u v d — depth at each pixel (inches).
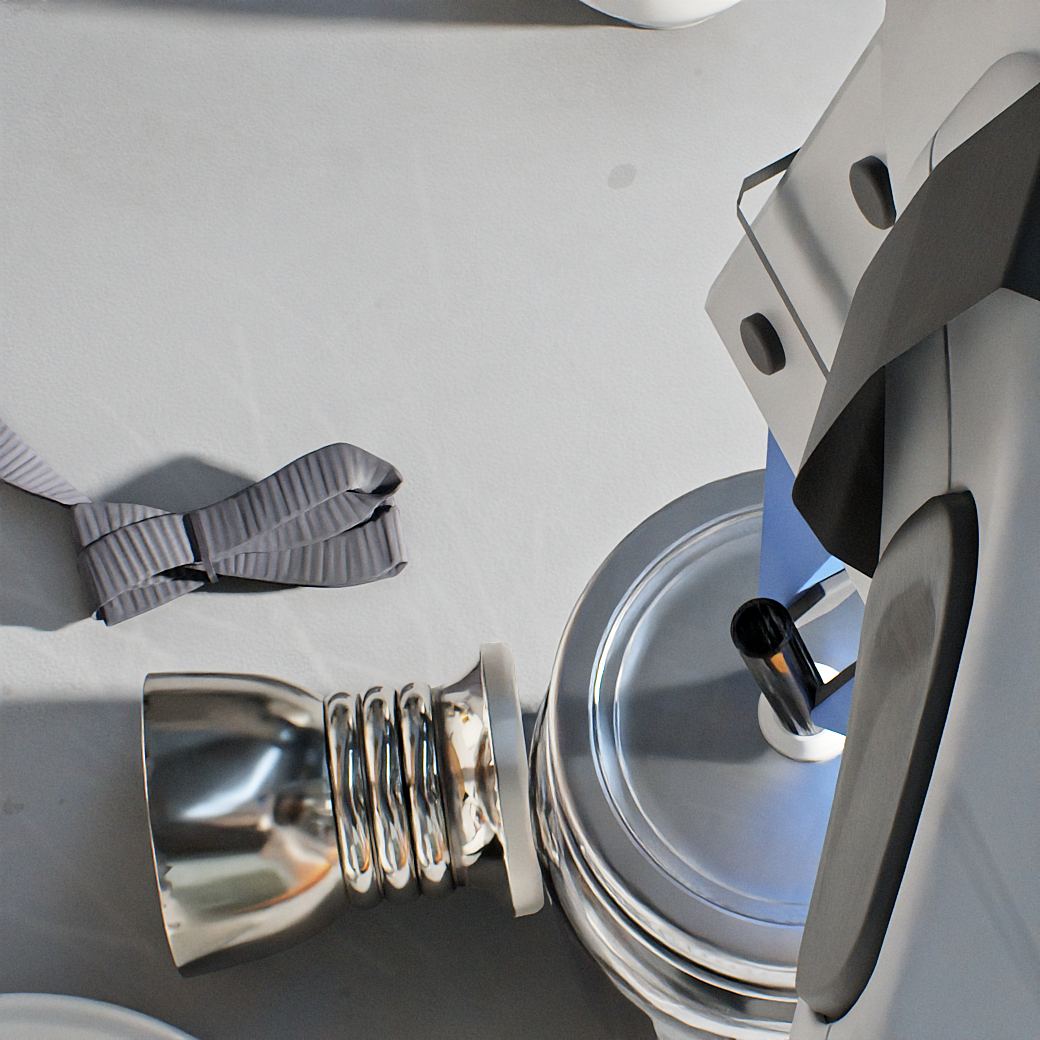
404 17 24.58
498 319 23.71
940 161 6.98
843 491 7.97
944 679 6.89
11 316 23.79
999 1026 6.78
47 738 22.68
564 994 21.98
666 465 23.29
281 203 24.06
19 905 22.27
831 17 24.50
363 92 24.37
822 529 7.88
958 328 7.26
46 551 23.16
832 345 11.09
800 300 11.19
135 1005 22.02
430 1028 21.92
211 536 22.80
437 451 23.36
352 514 22.92
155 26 24.60
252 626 22.93
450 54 24.46
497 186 24.08
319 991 22.02
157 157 24.21
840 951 7.09
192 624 22.94
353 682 22.77
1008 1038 6.78
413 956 22.09
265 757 20.59
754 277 11.53
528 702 22.70
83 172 24.18
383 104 24.33
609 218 23.97
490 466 23.31
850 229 10.41
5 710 22.75
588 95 24.32
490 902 22.21
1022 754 6.77
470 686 21.05
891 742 7.41
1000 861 6.77
